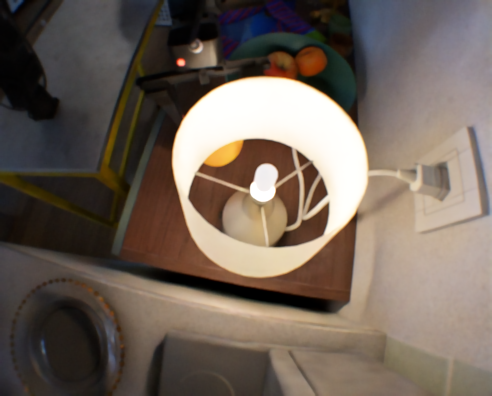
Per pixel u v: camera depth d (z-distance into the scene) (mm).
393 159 322
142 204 418
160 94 271
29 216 1191
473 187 166
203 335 243
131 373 233
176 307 258
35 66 351
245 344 234
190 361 225
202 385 217
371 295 312
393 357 224
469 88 184
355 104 493
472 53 178
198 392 215
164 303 259
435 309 190
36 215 1194
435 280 200
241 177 436
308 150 274
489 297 138
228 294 461
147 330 249
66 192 1239
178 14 235
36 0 1912
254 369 223
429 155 230
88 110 451
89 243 1156
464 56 189
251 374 222
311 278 383
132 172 1279
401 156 301
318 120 210
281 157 449
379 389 137
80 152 421
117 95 462
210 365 224
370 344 246
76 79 480
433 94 241
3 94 1482
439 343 173
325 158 249
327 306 464
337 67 434
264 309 337
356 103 494
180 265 387
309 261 392
